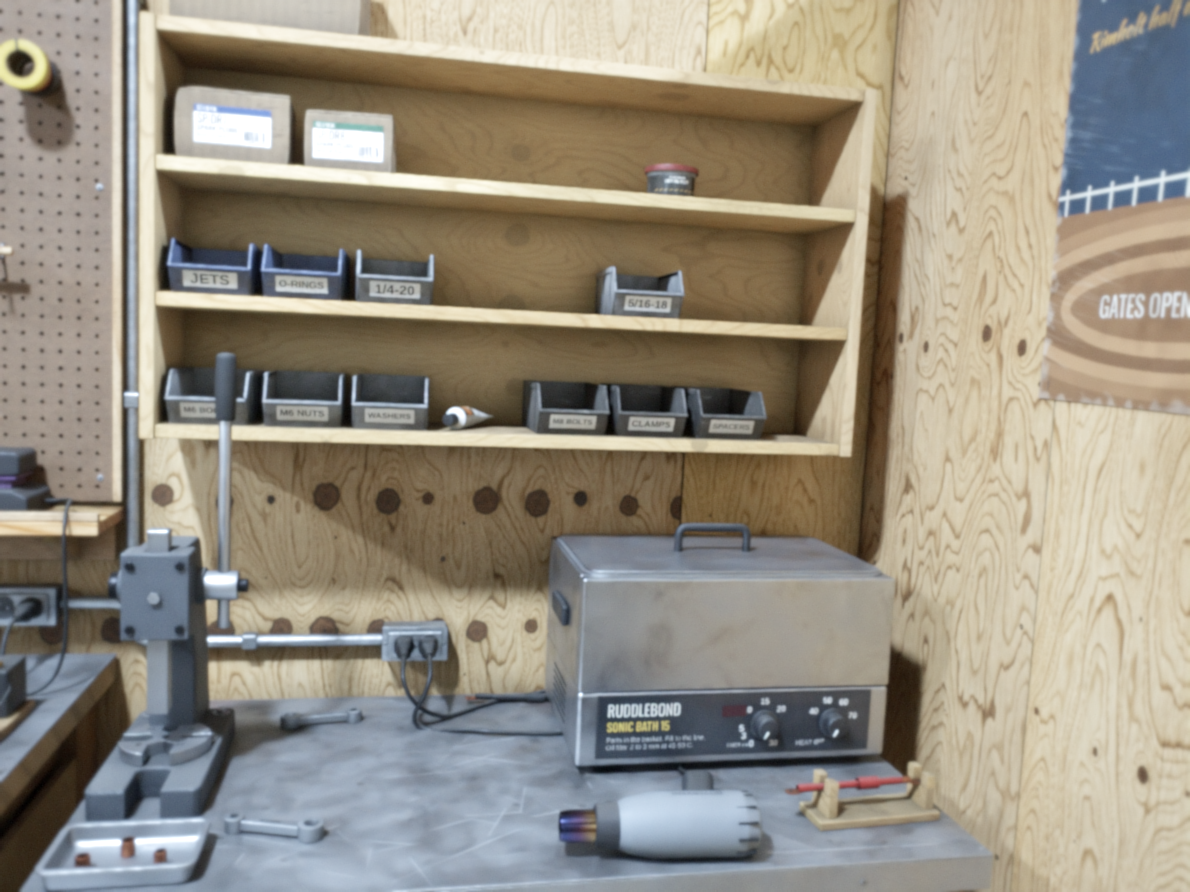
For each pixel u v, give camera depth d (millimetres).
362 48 1331
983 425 1404
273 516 1566
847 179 1524
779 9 1639
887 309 1691
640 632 1341
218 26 1293
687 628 1353
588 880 1090
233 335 1513
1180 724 1039
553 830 1197
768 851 1170
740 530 1508
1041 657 1265
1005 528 1347
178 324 1457
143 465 1520
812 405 1631
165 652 1225
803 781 1369
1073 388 1216
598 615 1327
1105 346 1162
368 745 1423
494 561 1642
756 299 1670
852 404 1517
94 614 1529
